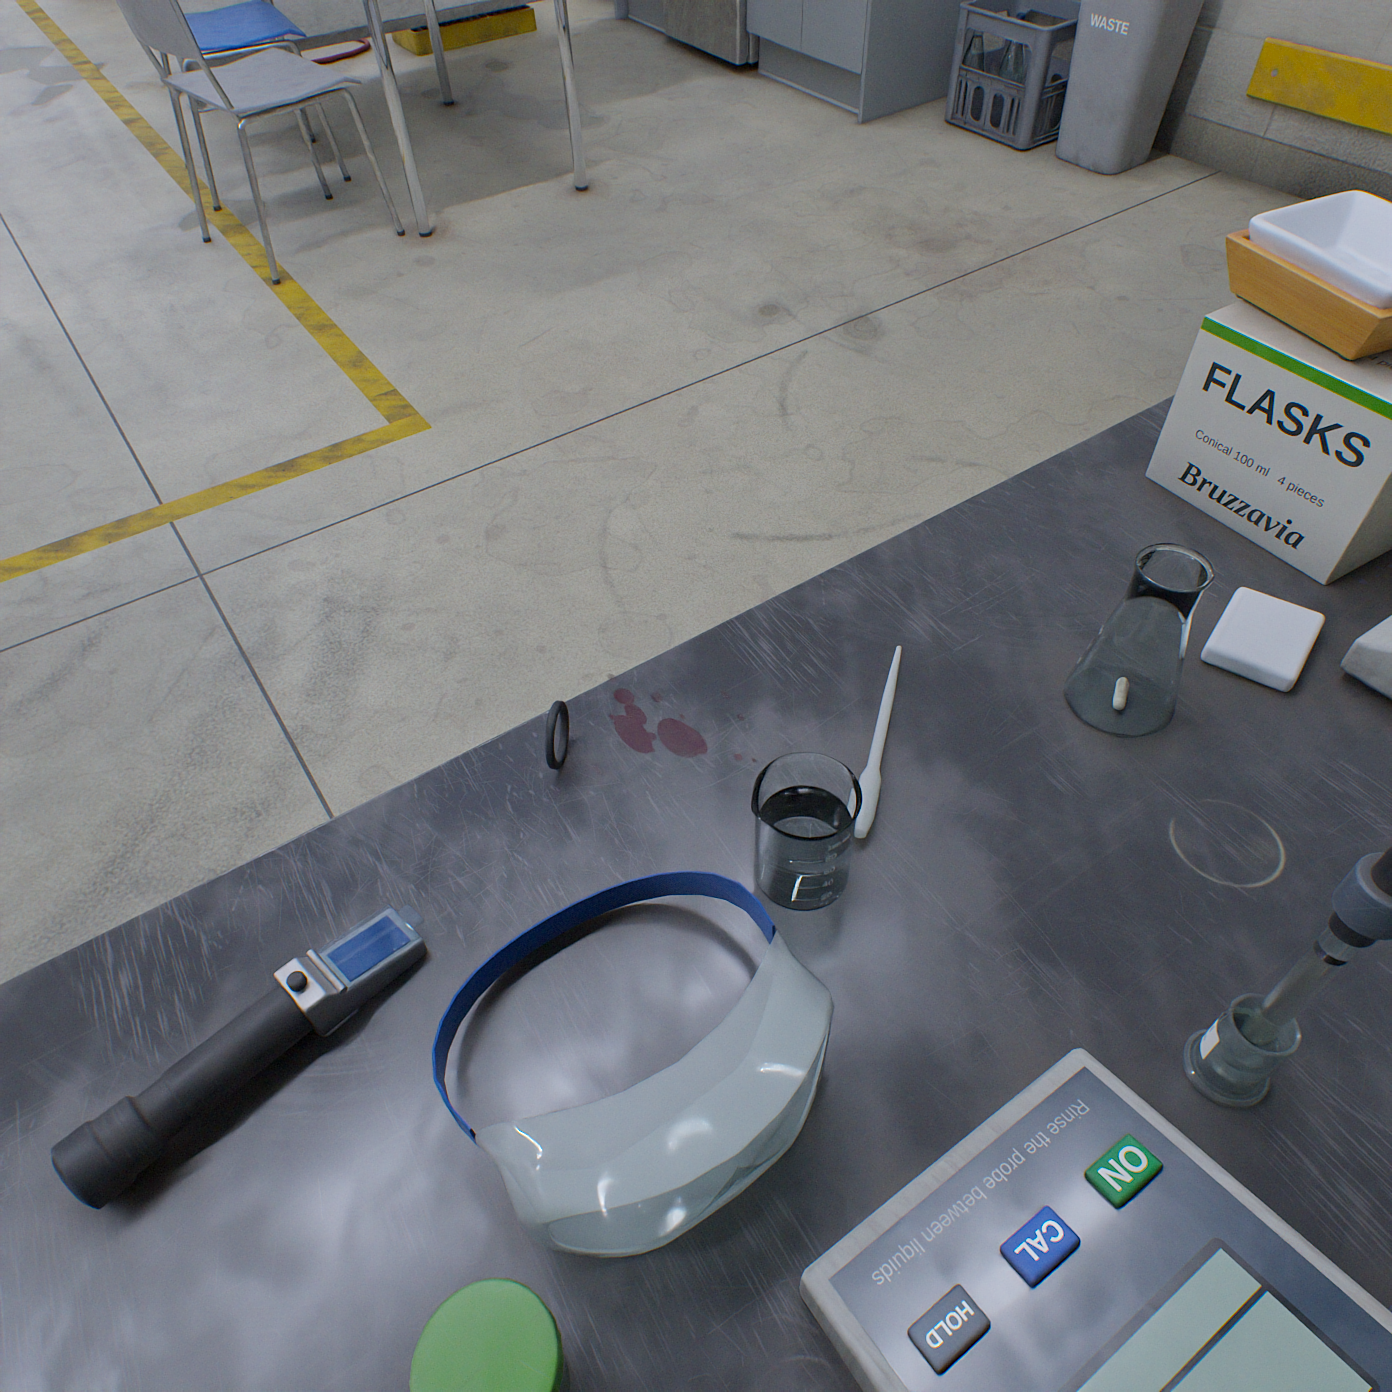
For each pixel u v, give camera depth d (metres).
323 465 2.371
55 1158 0.412
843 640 0.643
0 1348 0.398
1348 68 2.881
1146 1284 0.359
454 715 1.822
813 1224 0.415
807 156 3.539
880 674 0.622
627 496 2.251
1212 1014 0.469
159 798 1.718
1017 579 0.677
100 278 3.065
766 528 2.156
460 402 2.539
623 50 4.405
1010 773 0.567
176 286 3.018
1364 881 0.333
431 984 0.492
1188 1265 0.361
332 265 3.085
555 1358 0.337
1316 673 0.610
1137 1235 0.371
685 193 3.365
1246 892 0.511
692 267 3.000
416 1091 0.457
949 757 0.576
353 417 2.508
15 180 3.595
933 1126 0.439
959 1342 0.349
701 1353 0.386
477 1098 0.454
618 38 4.520
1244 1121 0.437
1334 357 0.614
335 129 3.866
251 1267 0.412
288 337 2.791
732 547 2.117
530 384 2.587
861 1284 0.371
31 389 2.640
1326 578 0.657
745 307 2.823
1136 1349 0.344
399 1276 0.408
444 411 2.513
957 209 3.200
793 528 2.153
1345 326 0.597
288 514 2.247
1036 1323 0.354
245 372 2.670
